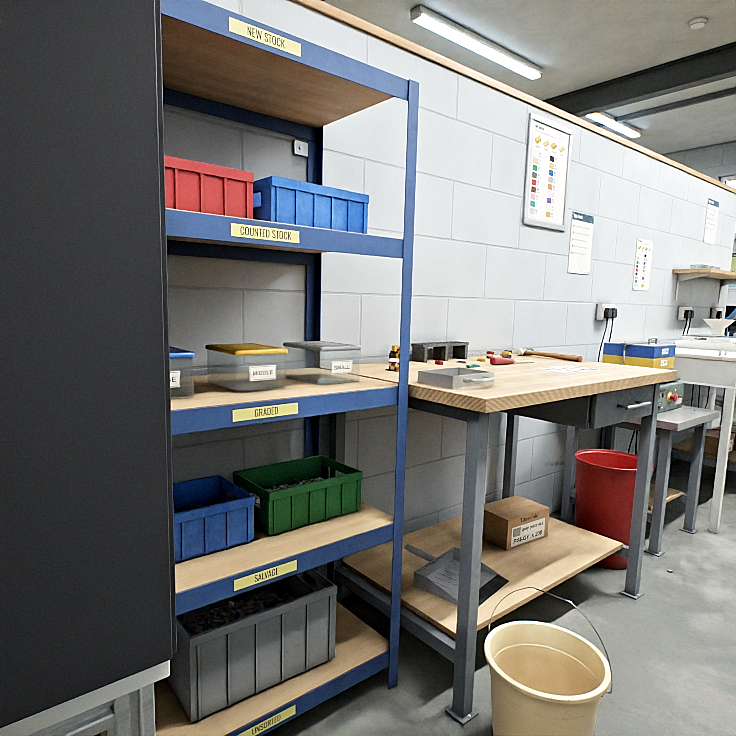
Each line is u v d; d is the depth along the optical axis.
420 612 1.583
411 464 2.138
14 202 0.330
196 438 1.552
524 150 2.348
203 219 1.032
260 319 1.636
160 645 0.427
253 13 1.505
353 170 1.786
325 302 1.780
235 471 1.496
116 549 0.396
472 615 1.394
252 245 1.513
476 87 2.109
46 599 0.369
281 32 1.086
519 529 2.010
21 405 0.346
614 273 2.989
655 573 2.249
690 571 2.274
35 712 0.374
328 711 1.446
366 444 1.973
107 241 0.366
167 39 1.114
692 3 3.699
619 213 2.942
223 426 1.112
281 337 1.690
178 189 1.104
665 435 2.353
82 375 0.367
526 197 2.379
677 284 3.527
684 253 3.552
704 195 3.643
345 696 1.503
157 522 0.413
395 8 3.856
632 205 3.024
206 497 1.440
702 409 2.619
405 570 1.819
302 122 1.610
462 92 2.063
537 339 2.590
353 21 1.703
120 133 0.363
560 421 1.765
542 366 1.969
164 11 0.943
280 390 1.298
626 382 1.701
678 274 3.518
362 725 1.401
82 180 0.352
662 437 2.363
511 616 1.911
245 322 1.605
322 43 1.654
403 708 1.463
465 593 1.386
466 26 4.080
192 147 1.444
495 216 2.278
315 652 1.427
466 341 2.259
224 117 1.477
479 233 2.227
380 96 1.392
